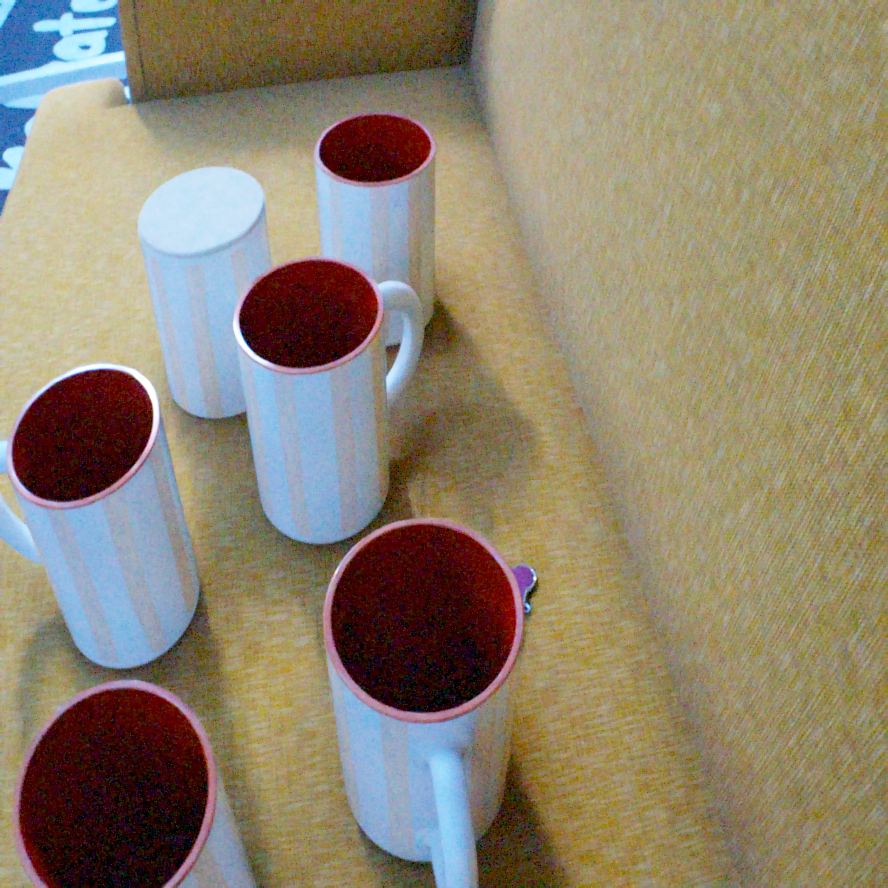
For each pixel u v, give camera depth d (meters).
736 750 0.407
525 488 0.553
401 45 0.898
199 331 0.544
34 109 1.804
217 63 0.870
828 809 0.337
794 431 0.368
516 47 0.738
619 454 0.540
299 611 0.494
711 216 0.434
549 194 0.654
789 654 0.368
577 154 0.598
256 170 0.785
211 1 0.832
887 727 0.306
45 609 0.492
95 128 0.850
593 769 0.439
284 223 0.731
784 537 0.374
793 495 0.368
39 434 0.440
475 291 0.674
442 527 0.388
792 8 0.368
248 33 0.858
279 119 0.846
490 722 0.349
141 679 0.465
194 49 0.857
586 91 0.583
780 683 0.374
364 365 0.464
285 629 0.487
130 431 0.470
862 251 0.326
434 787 0.335
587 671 0.474
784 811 0.367
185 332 0.546
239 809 0.421
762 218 0.391
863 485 0.325
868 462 0.322
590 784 0.433
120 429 0.471
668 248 0.477
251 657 0.476
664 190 0.481
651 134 0.494
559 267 0.635
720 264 0.426
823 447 0.349
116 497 0.401
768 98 0.386
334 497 0.501
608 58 0.549
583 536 0.531
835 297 0.342
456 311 0.659
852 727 0.326
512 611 0.366
